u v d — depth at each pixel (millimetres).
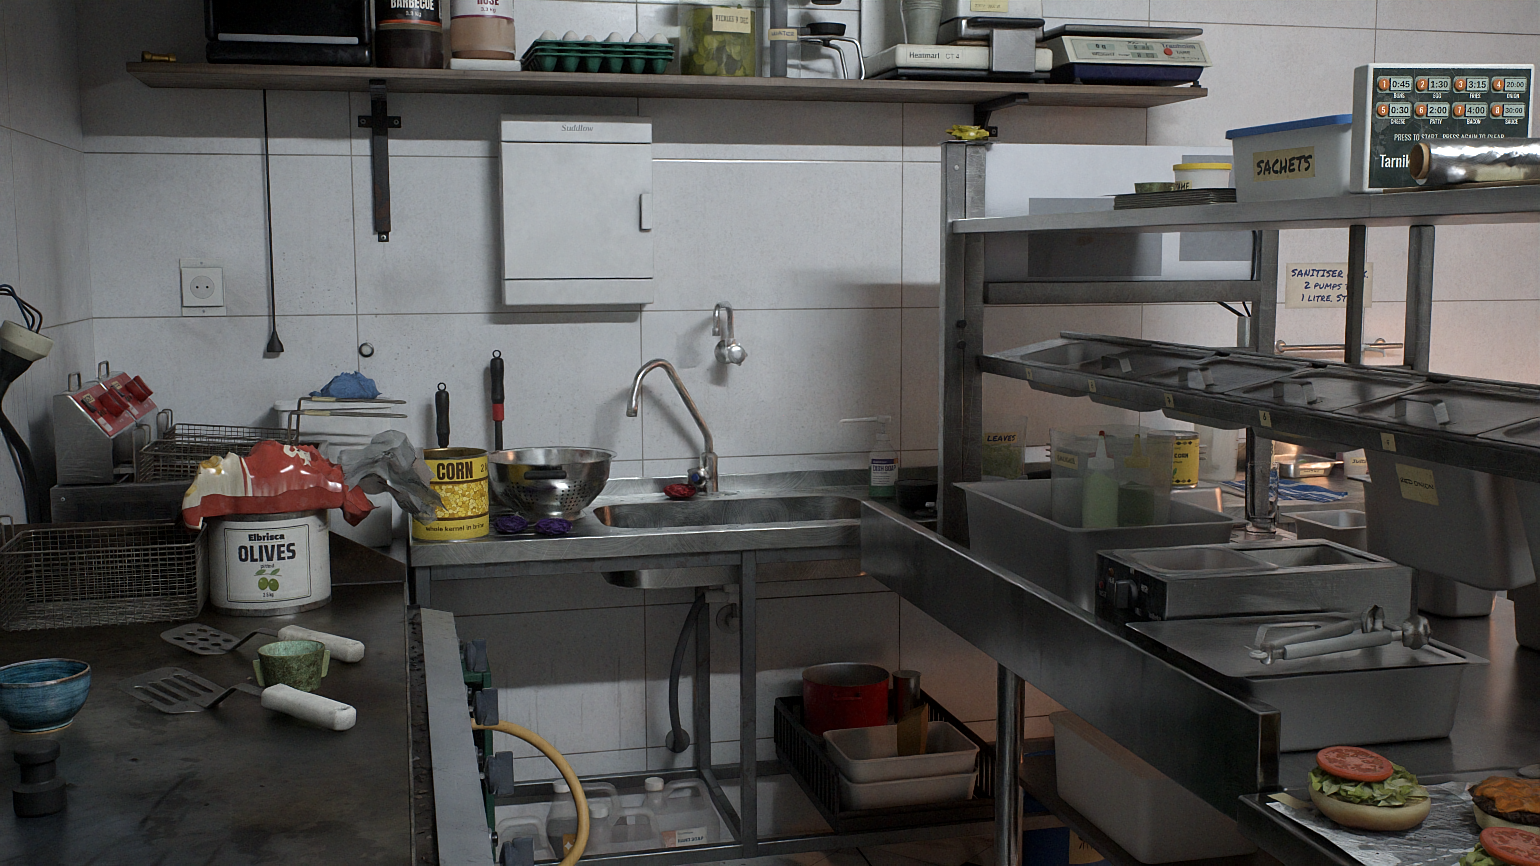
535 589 3627
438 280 3494
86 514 2667
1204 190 2333
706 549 3143
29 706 1728
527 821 3686
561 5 3490
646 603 3696
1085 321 3886
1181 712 1848
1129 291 3156
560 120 3416
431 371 3513
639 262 3493
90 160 3292
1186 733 1838
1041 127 3799
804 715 3682
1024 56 3444
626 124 3451
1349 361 2254
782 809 3839
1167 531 2488
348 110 3406
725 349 3603
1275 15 3915
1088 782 2861
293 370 3441
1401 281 4090
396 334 3485
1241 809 1664
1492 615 2491
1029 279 3129
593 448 3449
